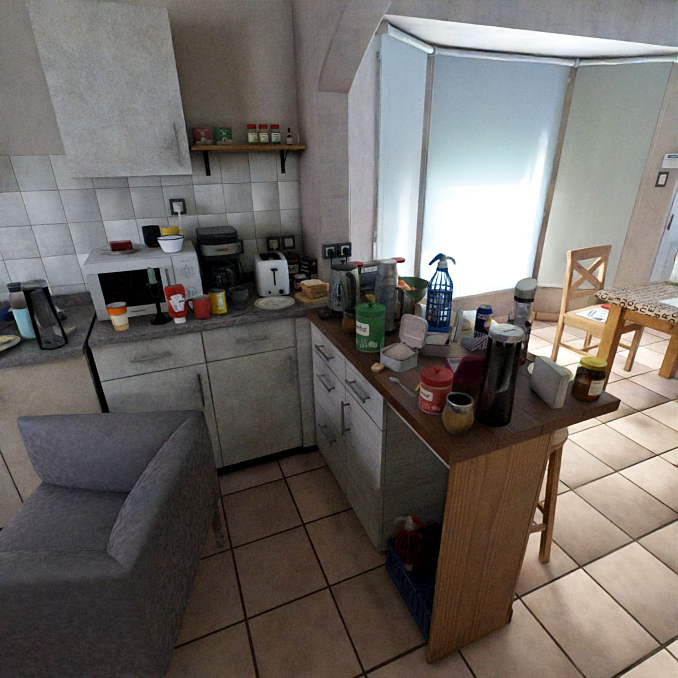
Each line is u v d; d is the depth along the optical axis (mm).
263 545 1873
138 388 1858
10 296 1690
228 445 2153
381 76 2463
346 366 1679
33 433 1526
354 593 1664
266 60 2064
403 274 3324
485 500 1178
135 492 1243
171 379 1900
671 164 3489
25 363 1610
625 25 2774
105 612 1003
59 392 1726
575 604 1613
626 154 3517
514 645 1483
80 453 1495
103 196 2018
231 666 1433
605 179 3623
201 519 1470
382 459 1516
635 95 3344
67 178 1937
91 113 1631
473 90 3106
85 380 1748
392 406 1297
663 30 2907
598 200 3699
